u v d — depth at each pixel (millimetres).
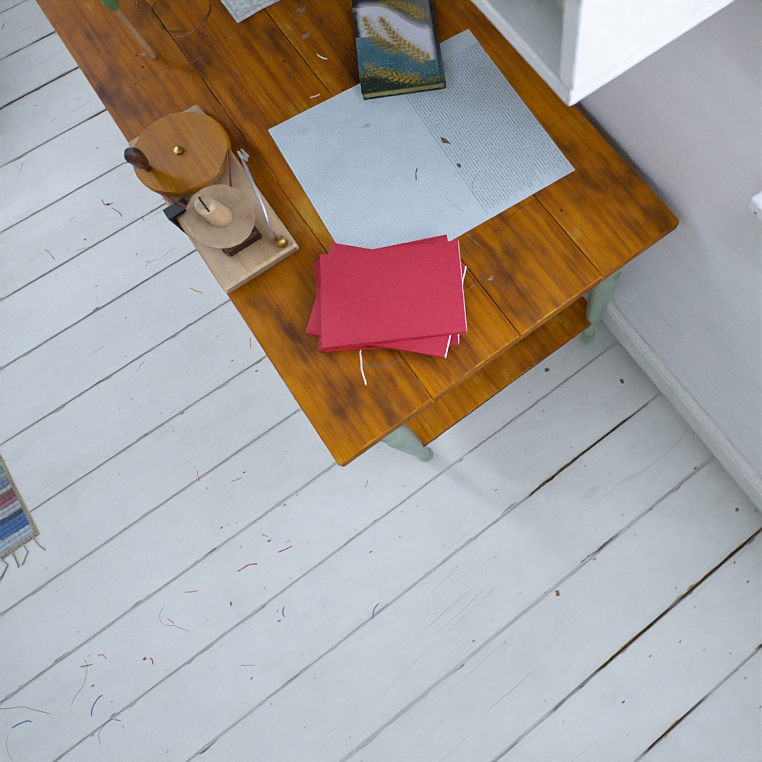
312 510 1606
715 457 1651
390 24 1141
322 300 952
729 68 760
